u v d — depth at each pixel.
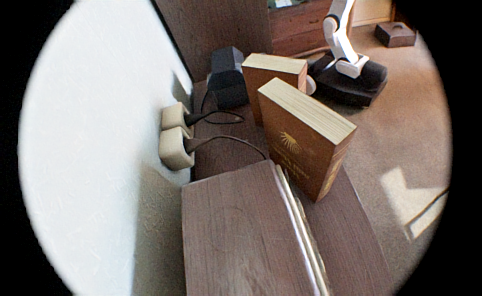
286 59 0.323
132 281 0.196
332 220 0.327
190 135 0.407
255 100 0.406
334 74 1.600
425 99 1.422
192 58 0.625
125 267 0.193
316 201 0.340
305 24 1.746
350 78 1.531
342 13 1.193
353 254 0.289
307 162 0.269
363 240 0.296
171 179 0.360
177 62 0.585
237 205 0.209
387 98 1.529
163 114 0.393
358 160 1.314
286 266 0.166
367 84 1.403
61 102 0.167
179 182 0.390
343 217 0.324
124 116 0.267
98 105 0.220
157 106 0.380
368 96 1.387
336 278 0.277
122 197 0.223
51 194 0.138
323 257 0.299
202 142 0.363
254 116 0.457
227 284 0.169
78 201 0.163
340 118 0.203
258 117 0.452
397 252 0.950
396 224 1.032
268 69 0.319
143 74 0.352
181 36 0.560
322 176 0.255
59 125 0.161
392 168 1.216
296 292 0.152
